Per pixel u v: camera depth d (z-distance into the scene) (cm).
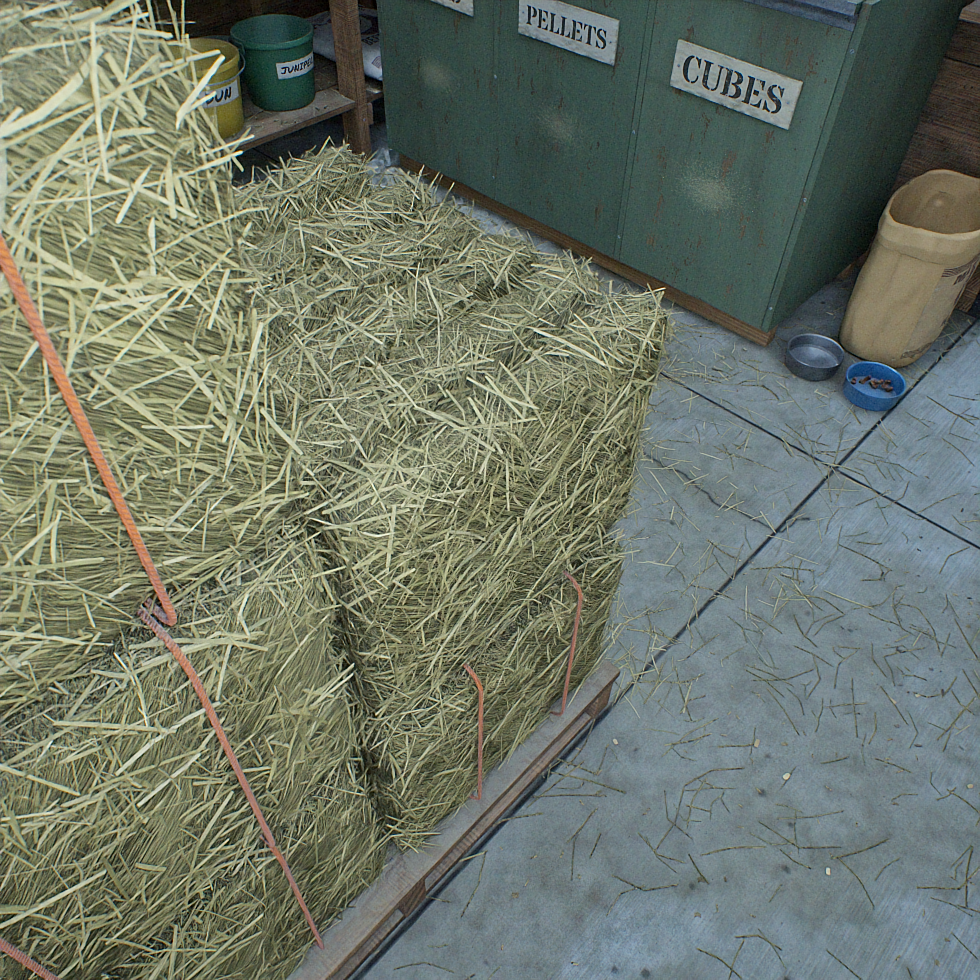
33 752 52.5
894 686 149.2
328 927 109.9
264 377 50.4
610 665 136.9
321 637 68.5
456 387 79.7
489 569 86.4
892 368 202.3
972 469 186.0
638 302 86.6
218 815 70.0
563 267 90.9
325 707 74.7
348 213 96.5
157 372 44.0
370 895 112.6
